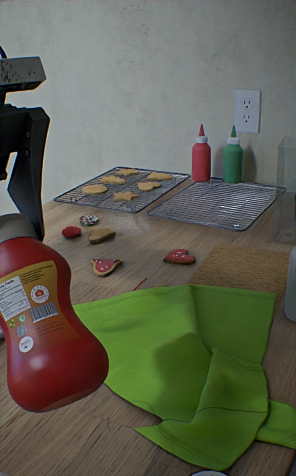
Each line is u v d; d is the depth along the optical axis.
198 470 0.566
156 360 0.715
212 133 1.510
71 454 0.591
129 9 1.486
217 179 1.484
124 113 1.612
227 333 0.812
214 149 1.525
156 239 1.160
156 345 0.740
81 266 1.044
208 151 1.433
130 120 1.611
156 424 0.638
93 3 1.528
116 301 0.906
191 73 1.475
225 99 1.459
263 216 1.276
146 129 1.598
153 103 1.559
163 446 0.599
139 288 0.959
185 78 1.488
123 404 0.673
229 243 1.134
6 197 1.942
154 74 1.525
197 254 1.086
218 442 0.600
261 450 0.590
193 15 1.412
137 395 0.678
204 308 0.882
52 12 1.598
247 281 0.970
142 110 1.582
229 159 1.419
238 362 0.721
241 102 1.435
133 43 1.519
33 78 0.489
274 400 0.650
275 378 0.713
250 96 1.419
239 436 0.600
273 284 0.957
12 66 0.478
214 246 1.115
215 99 1.471
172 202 1.314
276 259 1.052
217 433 0.604
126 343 0.797
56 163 1.789
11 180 0.568
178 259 1.046
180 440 0.607
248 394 0.665
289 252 1.087
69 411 0.661
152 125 1.585
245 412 0.637
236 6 1.352
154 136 1.595
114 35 1.536
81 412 0.659
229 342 0.791
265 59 1.370
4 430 0.625
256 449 0.592
